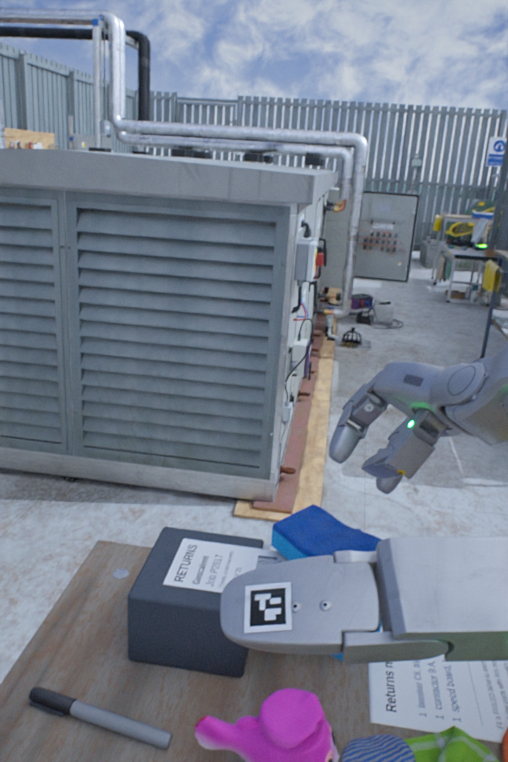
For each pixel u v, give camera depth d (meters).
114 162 2.049
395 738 0.514
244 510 2.371
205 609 0.556
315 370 4.012
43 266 2.270
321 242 4.663
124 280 2.224
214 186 2.028
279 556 0.632
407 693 0.571
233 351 2.271
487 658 0.168
